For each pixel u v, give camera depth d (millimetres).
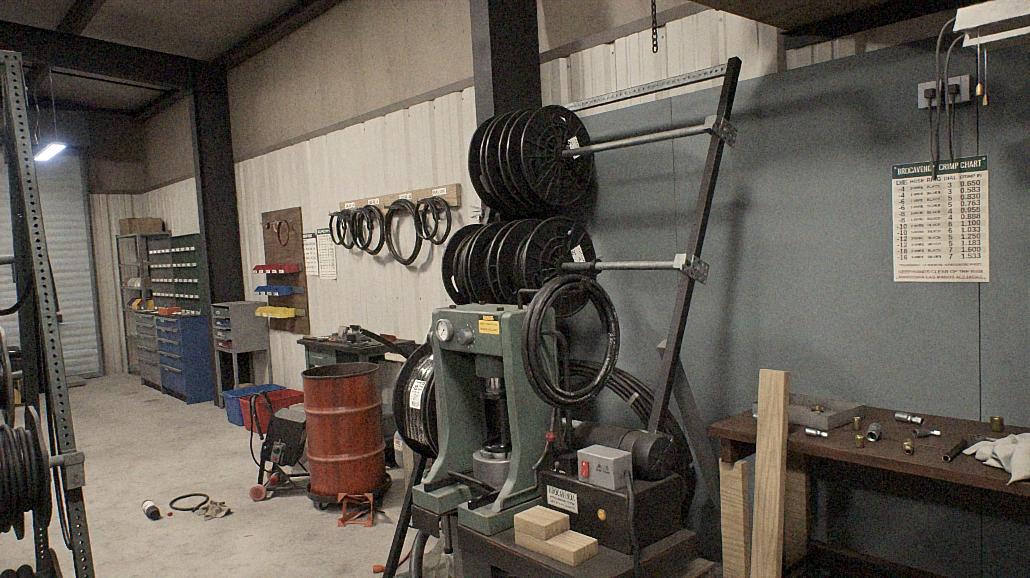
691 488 3248
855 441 2201
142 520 4195
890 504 2686
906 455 2103
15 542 3964
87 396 8265
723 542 2577
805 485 2804
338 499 3963
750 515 3140
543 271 2948
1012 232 2321
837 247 2752
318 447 4152
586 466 1779
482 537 1869
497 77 3773
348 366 4540
